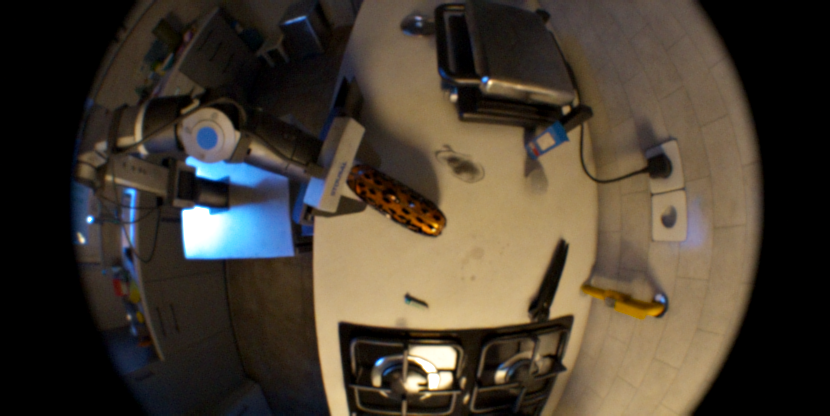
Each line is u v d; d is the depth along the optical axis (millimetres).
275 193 386
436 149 391
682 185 145
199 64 667
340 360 346
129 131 53
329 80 1387
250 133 117
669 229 172
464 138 394
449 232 375
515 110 342
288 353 1166
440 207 380
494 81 284
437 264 369
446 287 365
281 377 1133
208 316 872
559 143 286
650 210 223
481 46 290
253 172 392
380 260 370
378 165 302
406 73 411
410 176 386
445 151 390
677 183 156
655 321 158
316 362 1163
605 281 323
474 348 344
